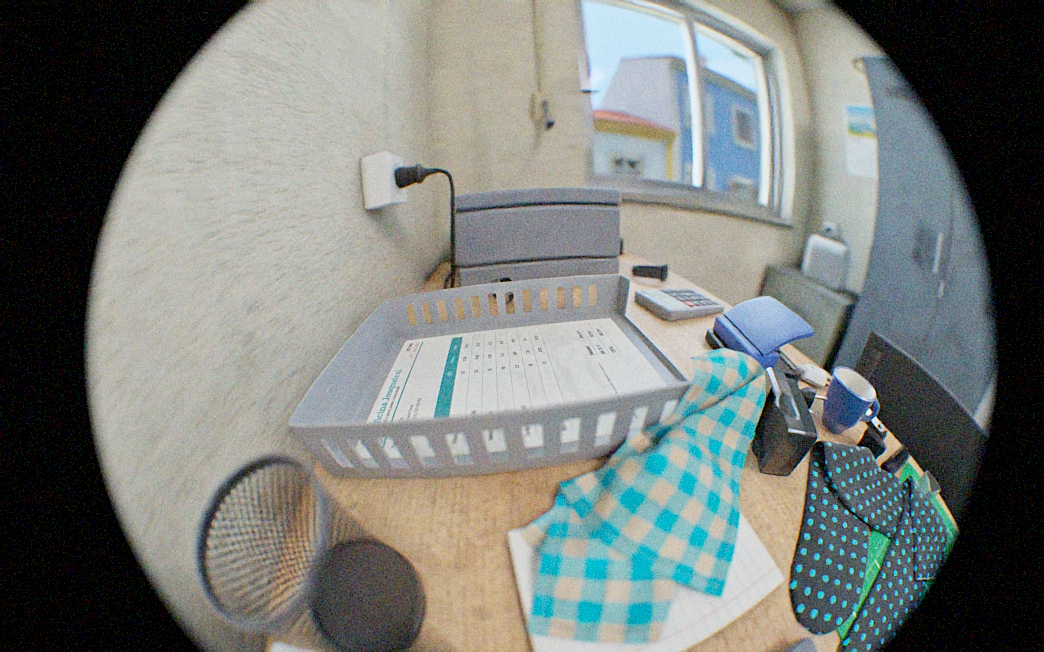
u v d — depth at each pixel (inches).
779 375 7.26
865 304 20.94
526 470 7.46
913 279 11.24
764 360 9.32
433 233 29.81
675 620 3.28
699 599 3.55
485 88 23.66
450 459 6.66
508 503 6.52
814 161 29.77
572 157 30.29
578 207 18.50
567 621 3.62
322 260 9.02
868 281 19.66
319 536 2.10
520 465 7.20
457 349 13.25
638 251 38.35
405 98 15.95
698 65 24.43
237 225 4.03
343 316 10.87
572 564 4.51
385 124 13.39
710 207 34.55
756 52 20.65
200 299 3.05
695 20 18.70
